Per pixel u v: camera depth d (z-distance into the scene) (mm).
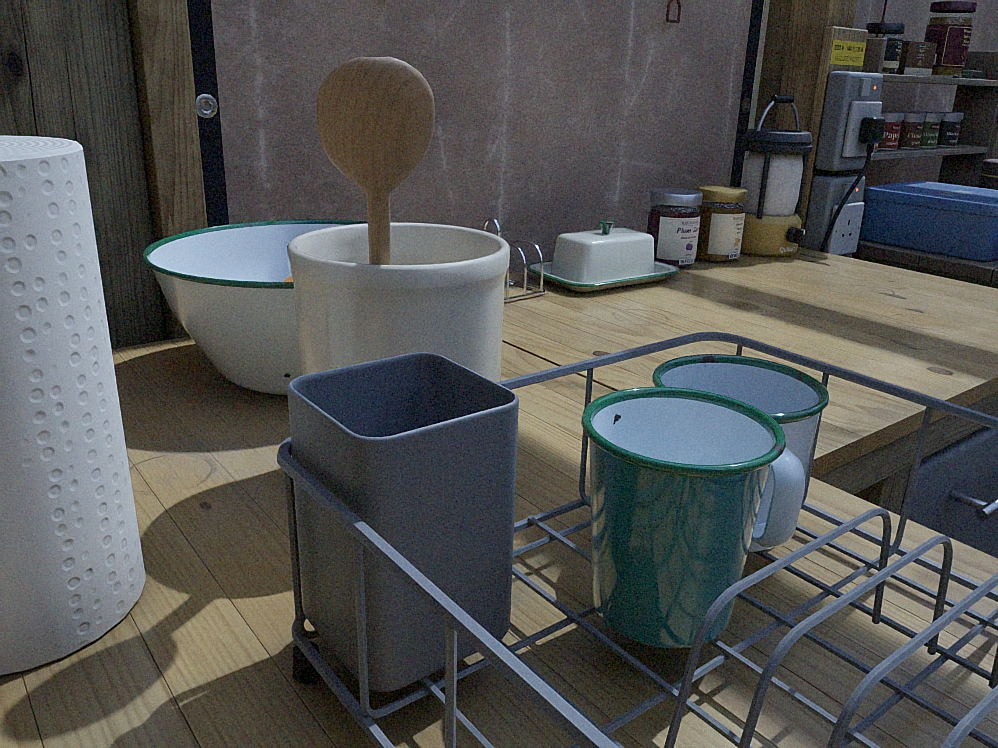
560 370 441
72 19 740
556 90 1133
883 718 350
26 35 722
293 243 478
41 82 740
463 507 319
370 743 330
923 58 1446
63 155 329
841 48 1257
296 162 937
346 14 919
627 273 1058
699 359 477
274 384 656
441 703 327
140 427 609
